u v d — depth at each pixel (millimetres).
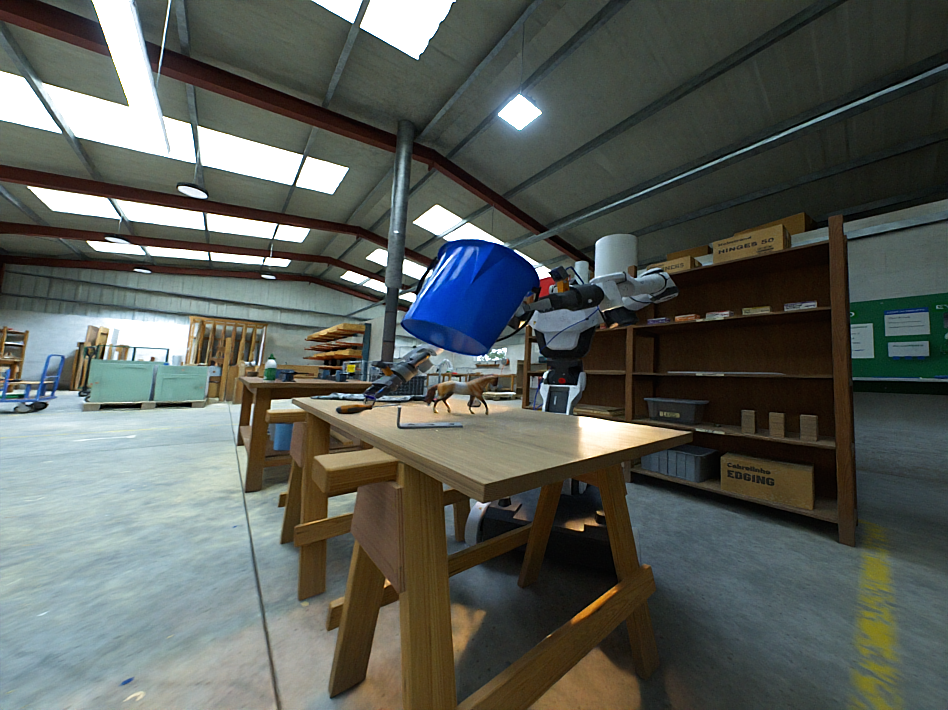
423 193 5906
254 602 888
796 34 2882
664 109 3730
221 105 3719
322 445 1039
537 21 3038
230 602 885
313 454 1017
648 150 4310
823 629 852
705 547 1254
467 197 5848
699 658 752
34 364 7445
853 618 895
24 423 3340
